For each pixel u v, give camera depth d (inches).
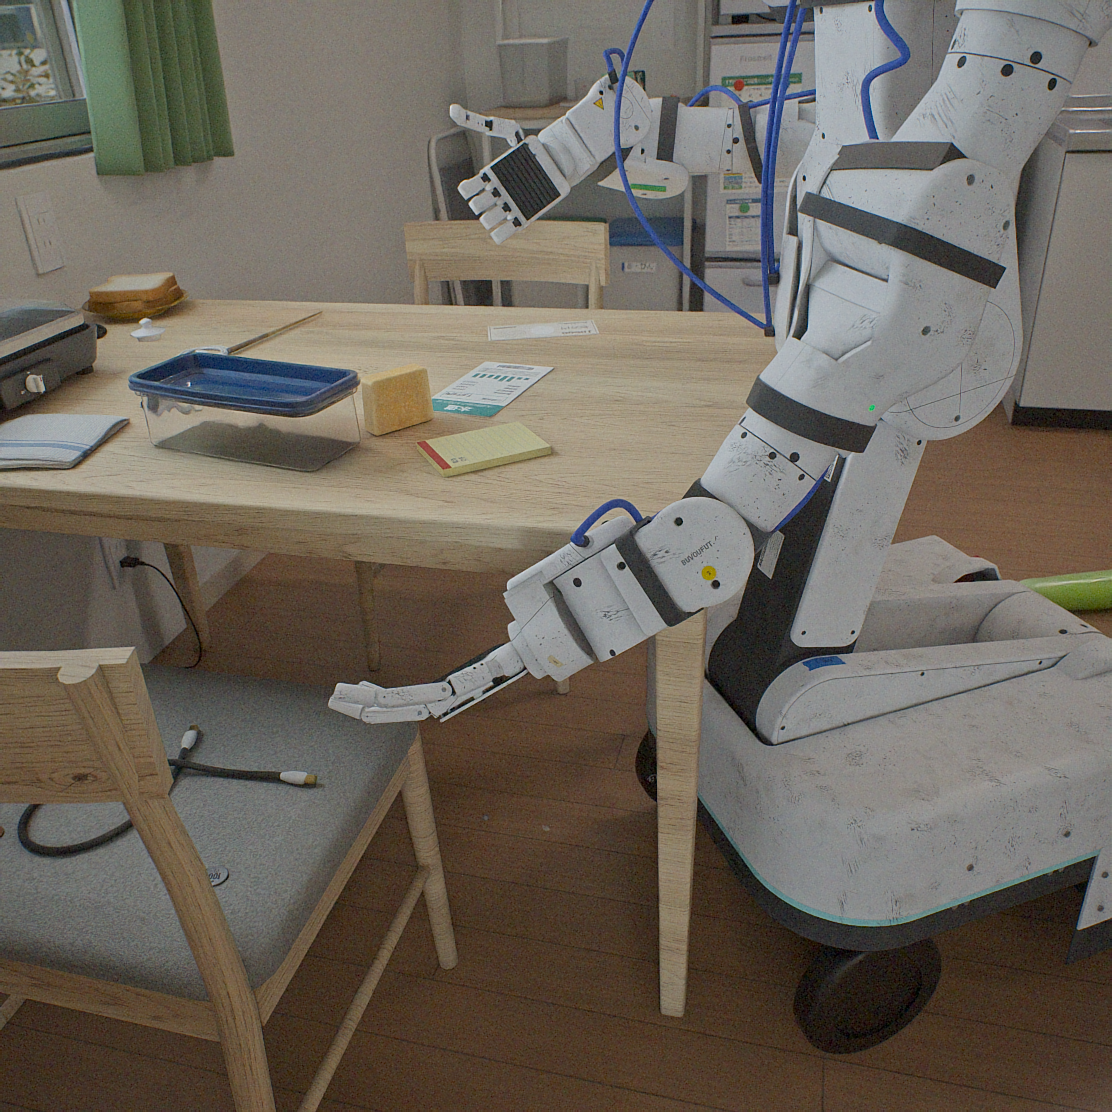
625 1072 46.48
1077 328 105.62
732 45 103.46
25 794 26.15
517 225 45.67
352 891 56.91
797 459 29.15
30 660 24.45
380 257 113.18
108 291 62.91
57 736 25.16
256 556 92.27
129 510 39.88
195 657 78.98
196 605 77.76
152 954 32.29
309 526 37.99
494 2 121.09
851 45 34.78
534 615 31.21
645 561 29.07
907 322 27.03
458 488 38.69
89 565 71.22
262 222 89.14
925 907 42.11
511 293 132.05
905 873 40.75
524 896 56.06
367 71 106.29
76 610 70.32
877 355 27.76
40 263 64.04
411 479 39.64
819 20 36.02
